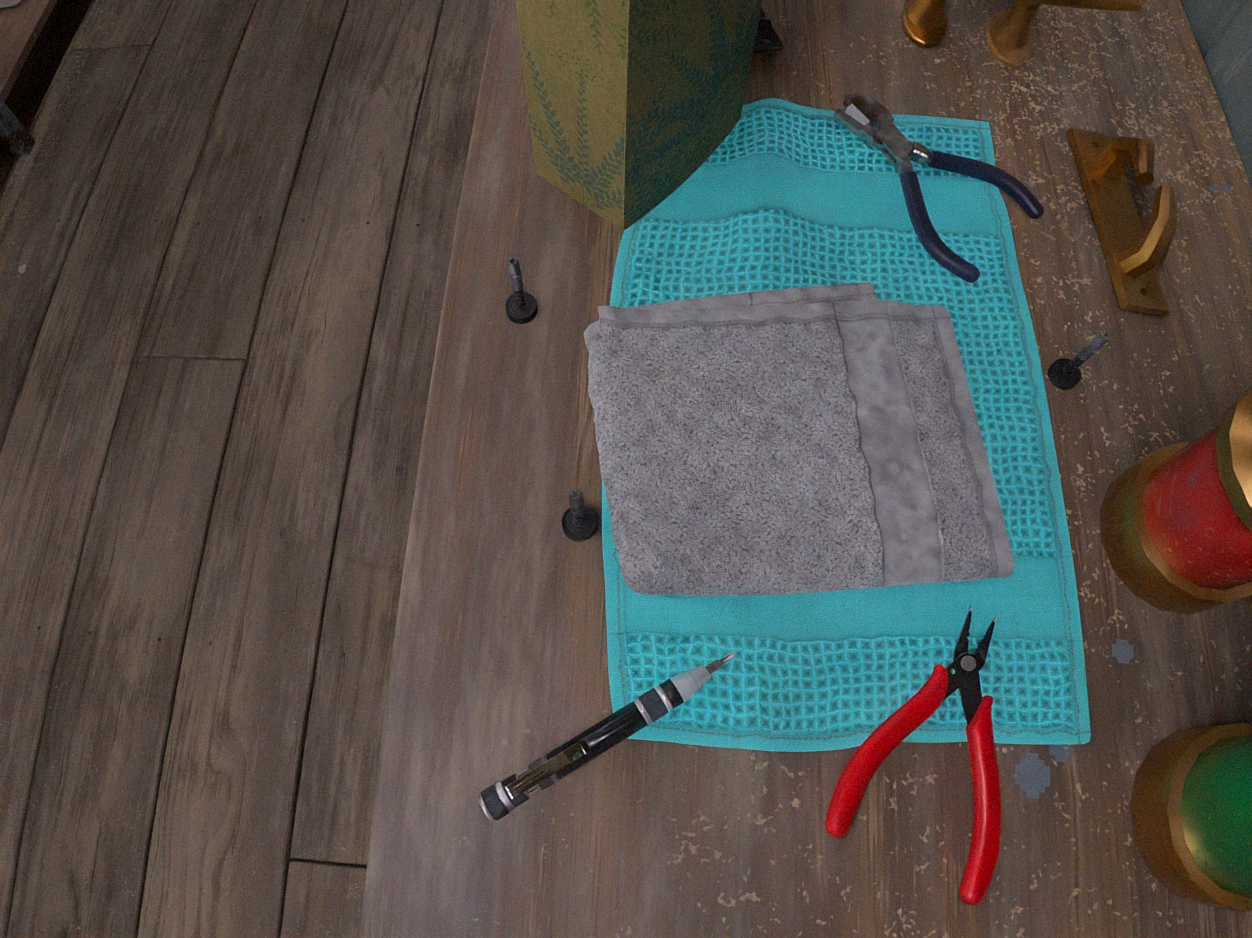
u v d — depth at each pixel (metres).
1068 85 0.512
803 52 0.515
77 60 1.665
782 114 0.486
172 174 1.543
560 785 0.364
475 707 0.375
